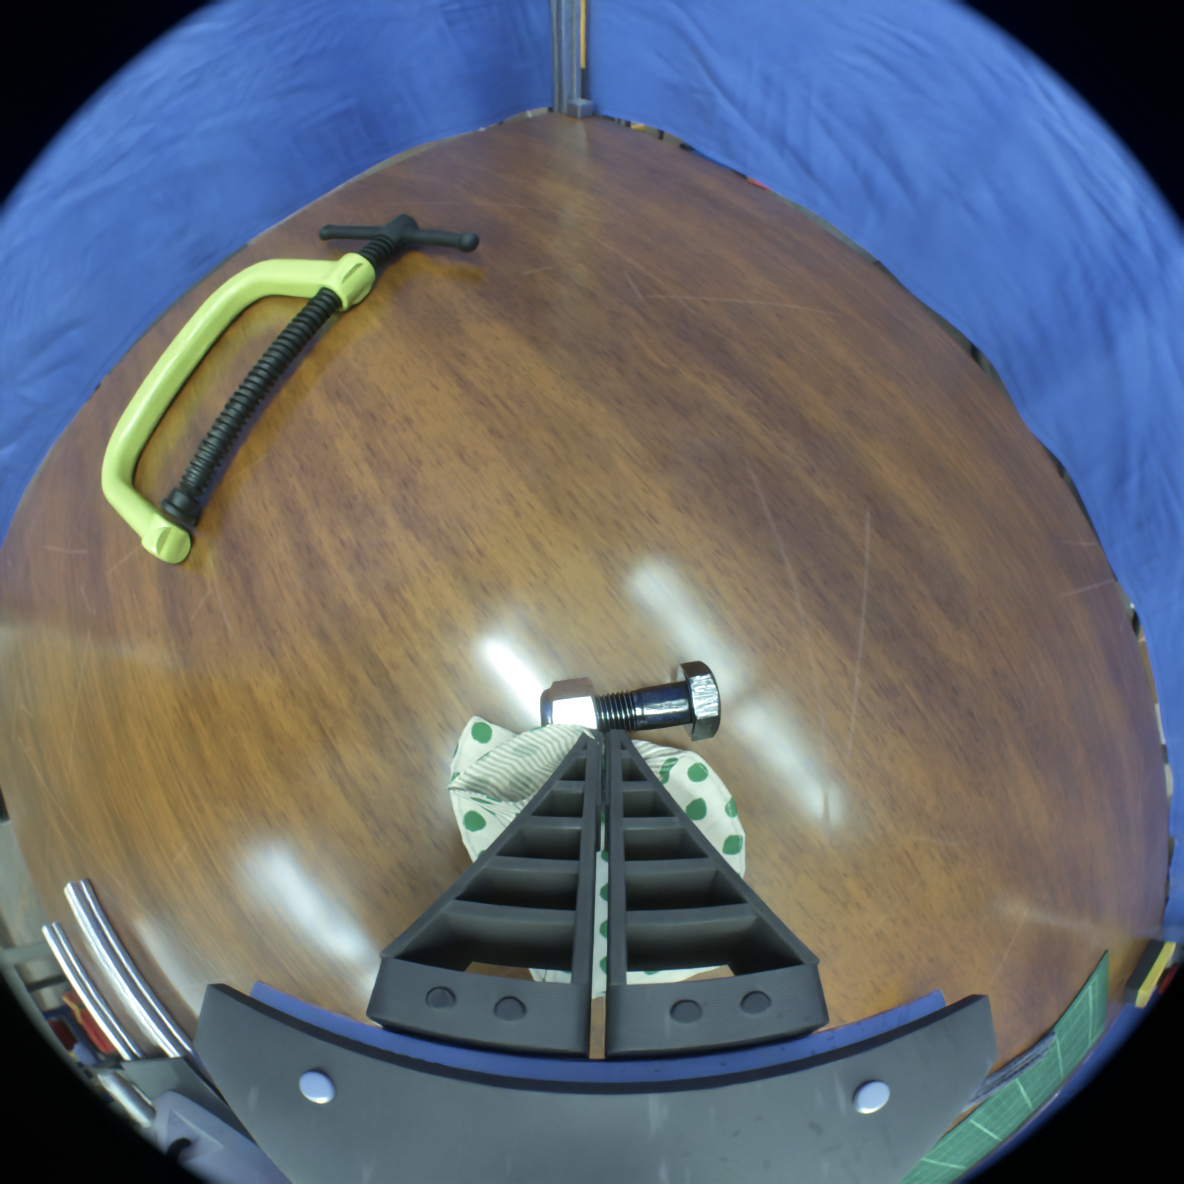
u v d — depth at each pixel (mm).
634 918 67
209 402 188
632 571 165
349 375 187
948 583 165
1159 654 141
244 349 197
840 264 214
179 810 138
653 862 80
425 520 169
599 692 155
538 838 92
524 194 226
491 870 79
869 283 211
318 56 114
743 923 66
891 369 193
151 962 110
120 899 119
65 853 119
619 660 158
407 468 175
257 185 191
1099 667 153
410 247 212
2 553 169
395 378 186
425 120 236
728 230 217
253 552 166
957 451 182
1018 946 116
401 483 173
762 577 165
